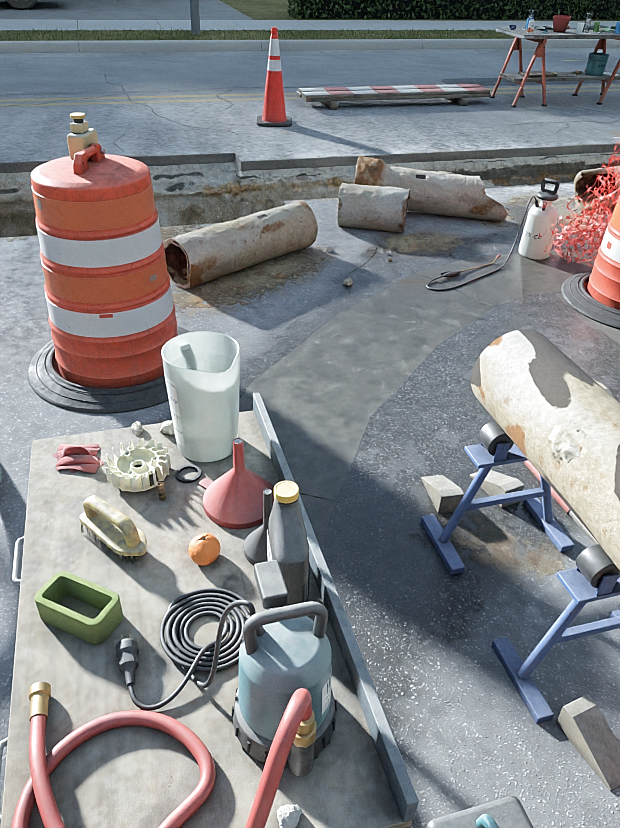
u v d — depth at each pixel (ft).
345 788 3.018
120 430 5.085
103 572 3.975
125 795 2.966
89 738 3.142
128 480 4.462
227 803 2.952
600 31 27.431
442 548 7.618
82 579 3.712
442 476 8.687
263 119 23.930
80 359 9.744
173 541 4.190
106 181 8.561
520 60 28.391
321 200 17.488
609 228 12.432
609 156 23.240
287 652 2.851
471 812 4.693
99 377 9.853
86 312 9.290
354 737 3.209
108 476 4.521
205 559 3.958
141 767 3.066
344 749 3.161
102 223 8.699
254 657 2.842
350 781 3.043
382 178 16.123
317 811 2.936
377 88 27.177
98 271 8.991
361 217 15.458
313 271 13.865
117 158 9.333
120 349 9.646
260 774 3.056
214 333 4.710
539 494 7.645
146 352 9.881
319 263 14.199
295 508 3.451
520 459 7.019
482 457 7.008
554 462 5.759
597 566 5.462
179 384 4.403
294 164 20.633
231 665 3.481
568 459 5.601
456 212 16.381
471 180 16.085
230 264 13.156
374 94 26.377
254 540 4.044
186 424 4.606
